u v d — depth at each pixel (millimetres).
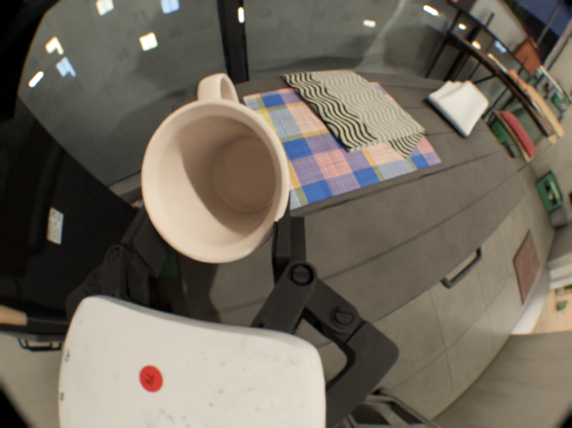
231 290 206
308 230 239
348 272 223
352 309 65
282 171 82
